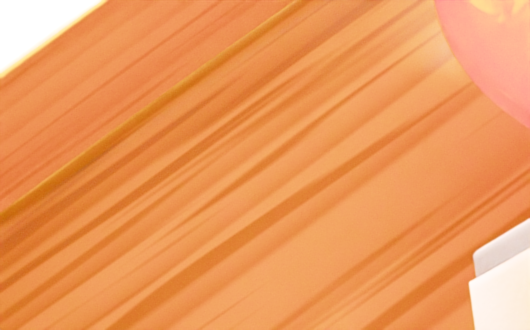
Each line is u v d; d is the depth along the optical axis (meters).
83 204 0.126
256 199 0.122
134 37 0.165
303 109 0.124
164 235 0.123
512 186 0.117
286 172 0.123
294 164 0.123
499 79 0.061
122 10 0.161
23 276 0.125
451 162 0.119
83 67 0.164
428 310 0.115
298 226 0.121
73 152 0.173
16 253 0.126
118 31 0.163
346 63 0.125
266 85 0.126
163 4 0.163
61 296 0.123
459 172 0.119
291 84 0.125
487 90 0.069
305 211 0.121
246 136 0.125
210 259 0.121
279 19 0.129
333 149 0.122
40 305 0.123
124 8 0.161
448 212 0.118
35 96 0.163
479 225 0.117
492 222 0.117
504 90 0.062
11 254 0.126
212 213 0.123
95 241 0.124
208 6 0.168
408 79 0.123
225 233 0.122
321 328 0.117
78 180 0.127
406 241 0.118
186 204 0.124
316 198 0.121
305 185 0.122
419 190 0.119
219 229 0.122
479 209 0.117
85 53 0.162
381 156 0.121
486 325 0.058
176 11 0.165
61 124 0.169
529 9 0.054
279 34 0.128
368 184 0.121
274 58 0.127
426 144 0.121
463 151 0.120
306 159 0.123
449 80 0.122
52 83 0.163
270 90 0.126
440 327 0.115
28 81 0.161
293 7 0.129
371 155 0.121
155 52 0.168
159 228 0.123
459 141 0.120
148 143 0.127
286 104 0.125
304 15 0.128
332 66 0.125
